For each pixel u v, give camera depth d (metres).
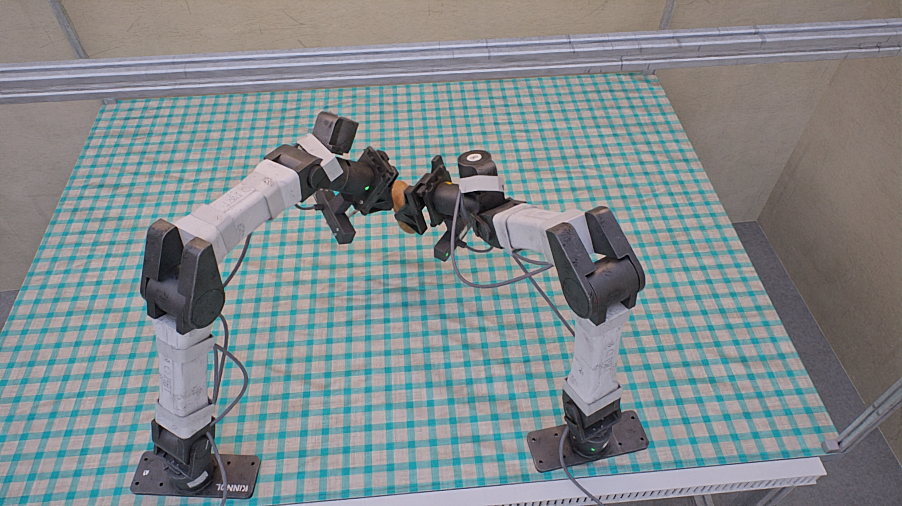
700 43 0.440
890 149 1.801
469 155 1.053
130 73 0.418
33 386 1.159
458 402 1.137
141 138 1.614
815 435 1.095
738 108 2.065
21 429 1.105
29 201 2.002
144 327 1.242
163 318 0.854
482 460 1.068
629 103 1.704
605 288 0.802
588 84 1.761
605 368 0.914
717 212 1.441
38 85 0.418
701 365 1.185
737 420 1.114
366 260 1.351
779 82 2.004
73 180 1.514
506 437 1.094
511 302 1.279
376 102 1.709
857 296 1.989
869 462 1.881
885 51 0.458
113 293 1.296
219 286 0.841
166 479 1.037
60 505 1.021
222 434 1.099
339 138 1.003
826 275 2.127
